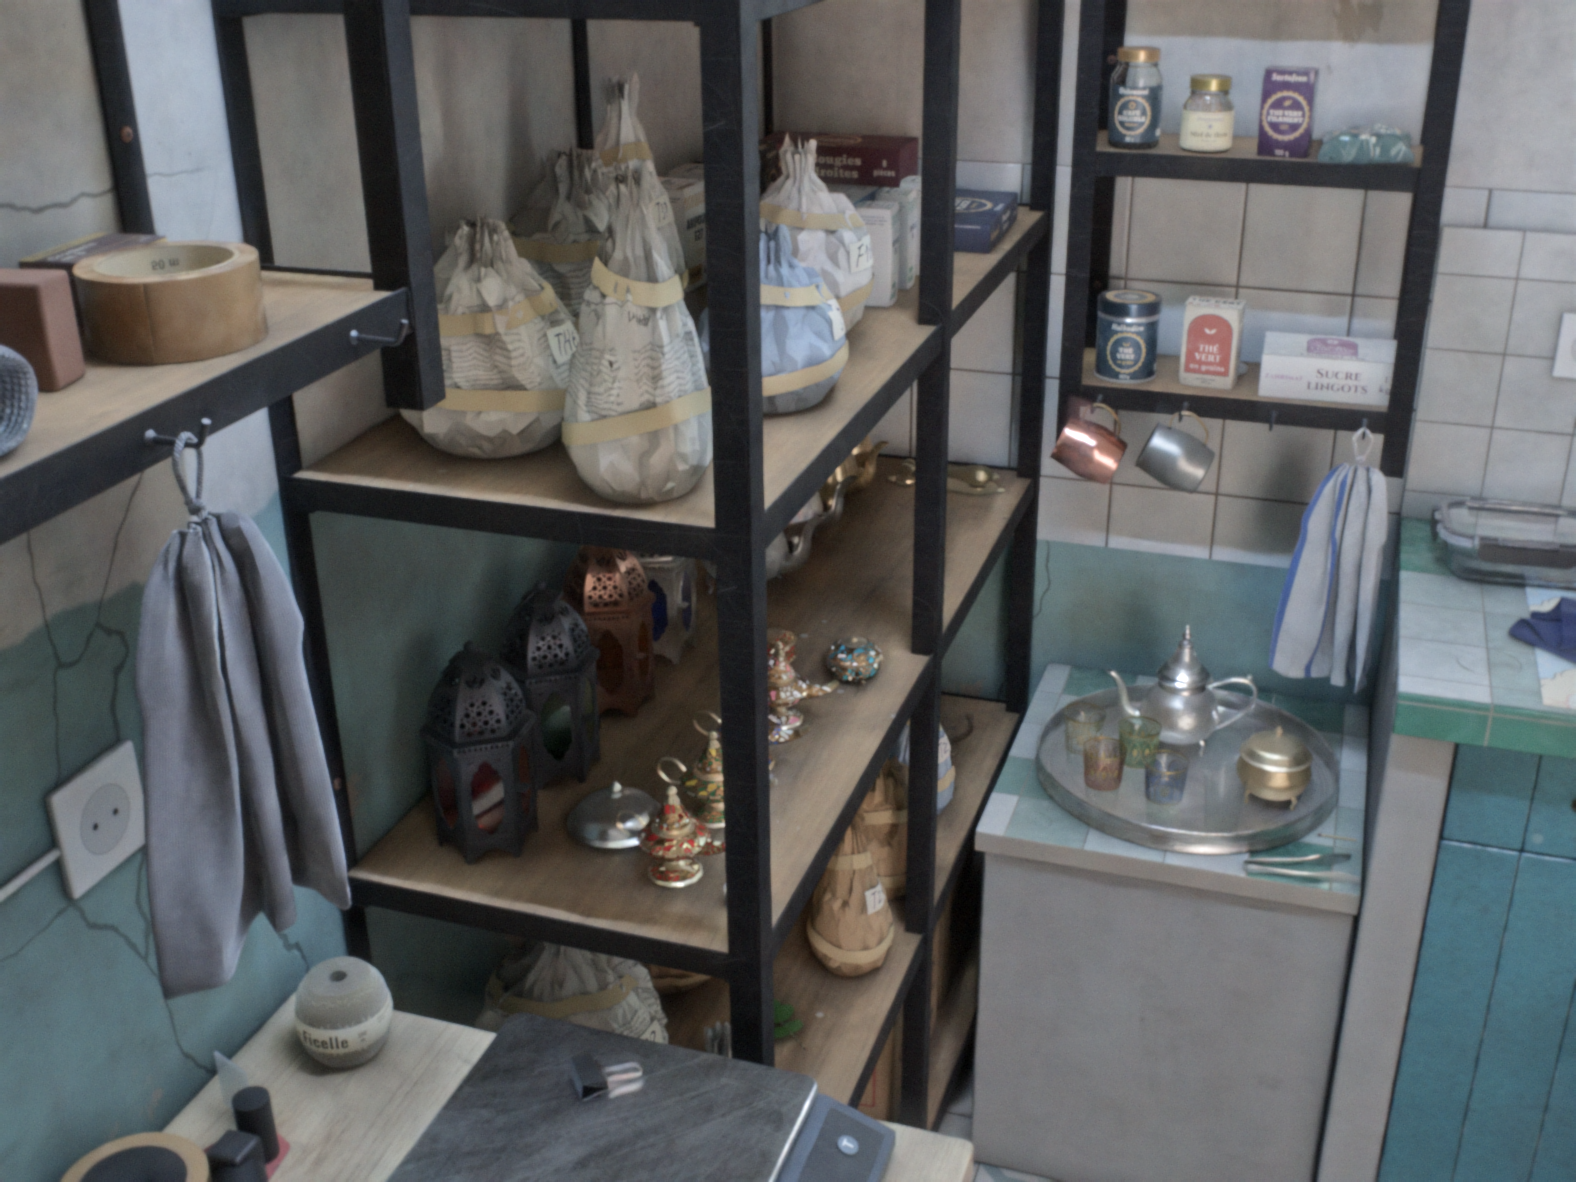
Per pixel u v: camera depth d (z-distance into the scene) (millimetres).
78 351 907
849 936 1929
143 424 850
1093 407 2112
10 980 1116
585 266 1484
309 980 1340
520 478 1332
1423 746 1874
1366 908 1978
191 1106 1311
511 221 1533
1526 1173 2059
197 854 909
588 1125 1211
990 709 2553
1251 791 2167
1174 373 2232
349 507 1323
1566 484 2202
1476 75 2054
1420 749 1876
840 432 1413
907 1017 2094
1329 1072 2122
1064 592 2512
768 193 1603
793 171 1591
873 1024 1885
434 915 1471
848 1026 1882
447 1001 1730
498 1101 1235
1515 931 1935
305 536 1375
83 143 1085
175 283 921
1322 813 2129
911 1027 2099
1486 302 2144
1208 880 2055
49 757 1127
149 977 1258
